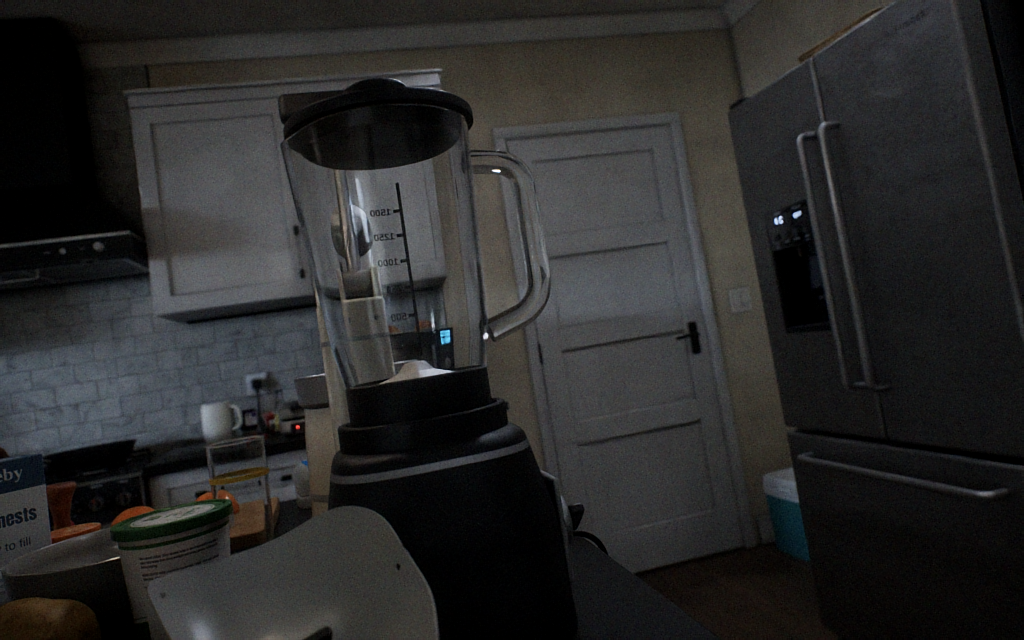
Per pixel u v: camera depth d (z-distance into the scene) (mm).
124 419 2810
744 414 3372
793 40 3126
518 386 3160
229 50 3035
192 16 2811
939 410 1677
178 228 2611
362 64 3171
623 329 3294
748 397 3386
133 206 2902
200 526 573
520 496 466
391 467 454
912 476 1788
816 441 2147
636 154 3418
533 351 3177
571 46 3391
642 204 3397
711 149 3487
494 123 3269
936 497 1722
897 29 1645
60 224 2434
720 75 3542
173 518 588
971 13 1498
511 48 3326
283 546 461
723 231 3453
